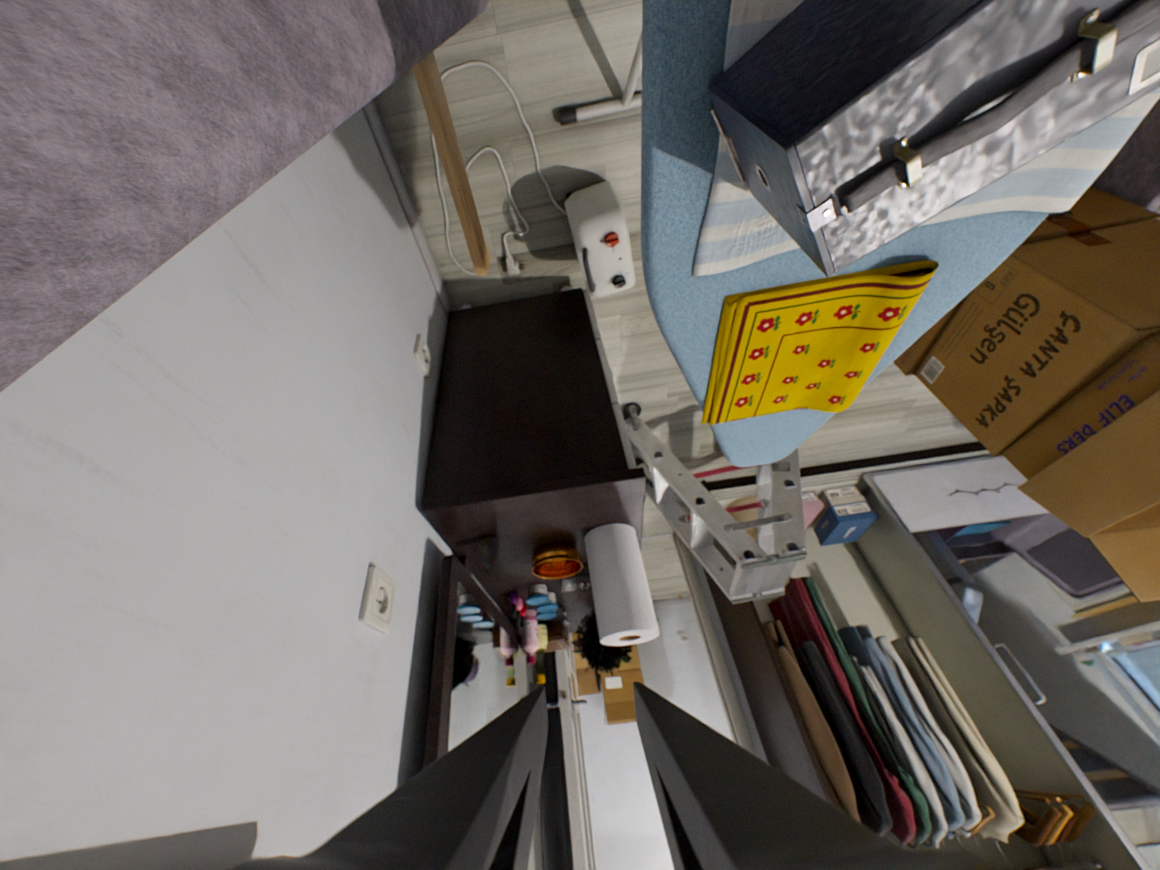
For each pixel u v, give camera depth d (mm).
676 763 66
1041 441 963
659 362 1637
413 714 696
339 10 334
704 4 247
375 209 881
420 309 1071
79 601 274
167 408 356
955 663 1984
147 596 316
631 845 3013
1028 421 975
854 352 454
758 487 1867
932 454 2281
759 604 2454
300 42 288
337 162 742
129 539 310
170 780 312
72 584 272
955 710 1652
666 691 3575
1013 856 1710
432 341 1129
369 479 675
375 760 570
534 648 1313
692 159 310
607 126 1019
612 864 2966
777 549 1319
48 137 156
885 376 1813
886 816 1506
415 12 473
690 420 1935
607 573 875
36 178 152
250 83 246
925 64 171
